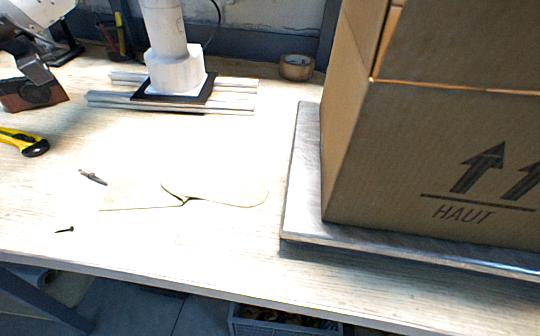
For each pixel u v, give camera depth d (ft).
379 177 0.859
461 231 0.992
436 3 0.502
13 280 2.311
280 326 2.781
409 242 1.028
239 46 2.838
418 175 0.830
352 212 1.007
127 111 1.993
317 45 2.701
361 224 1.053
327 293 1.063
